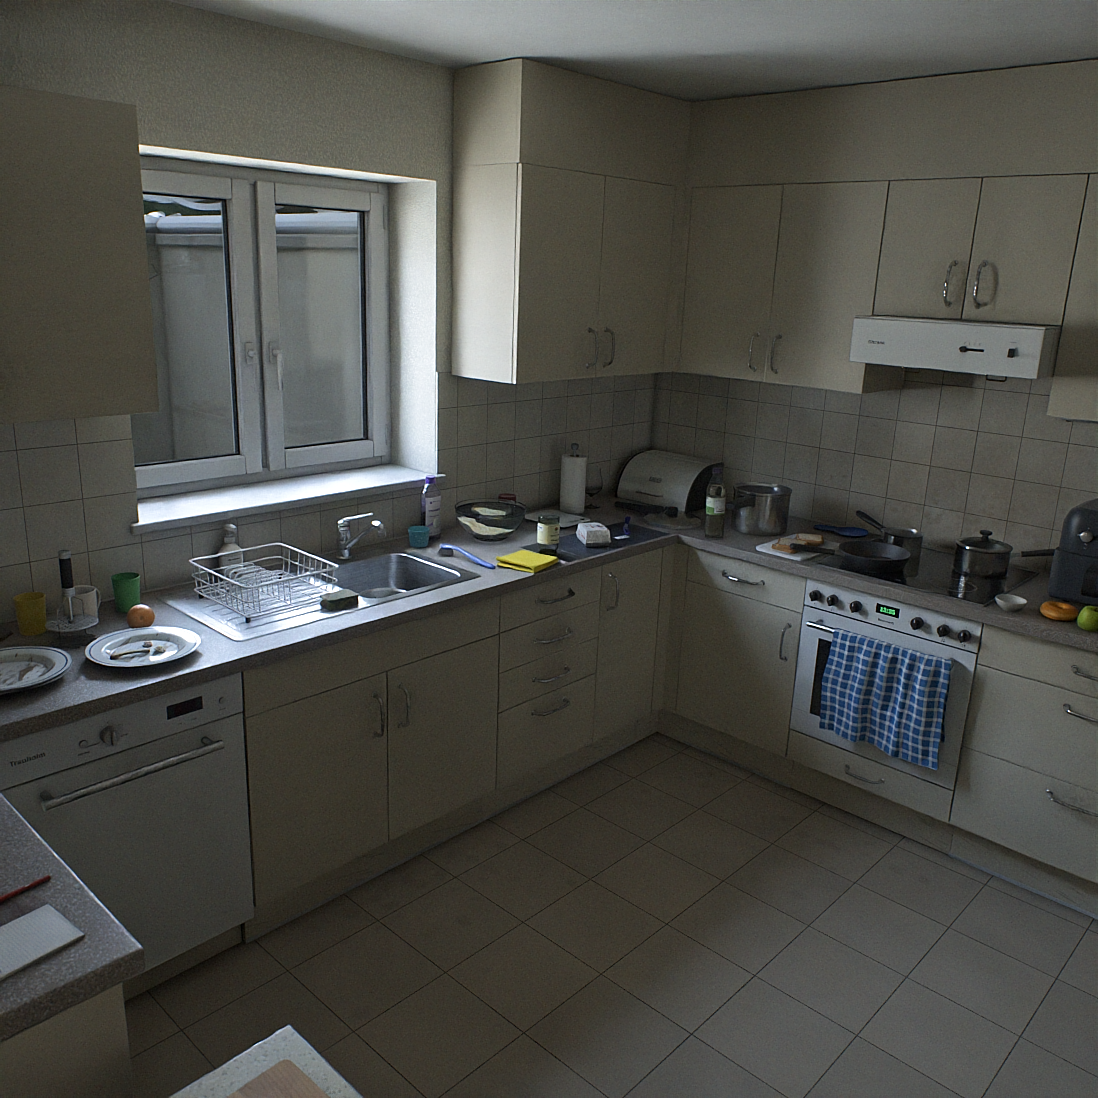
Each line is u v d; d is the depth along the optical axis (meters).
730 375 3.684
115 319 2.235
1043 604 2.875
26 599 2.464
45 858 1.542
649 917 2.852
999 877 3.110
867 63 2.886
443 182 3.253
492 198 3.155
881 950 2.749
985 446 3.401
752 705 3.582
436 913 2.833
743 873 3.081
